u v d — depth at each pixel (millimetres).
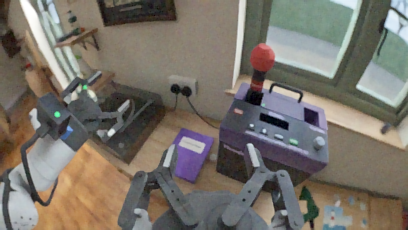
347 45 398
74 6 632
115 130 275
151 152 694
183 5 465
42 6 937
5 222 65
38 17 1127
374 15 235
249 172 142
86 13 647
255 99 418
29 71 1879
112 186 1324
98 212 1117
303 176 336
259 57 316
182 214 86
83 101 243
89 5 596
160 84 837
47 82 2120
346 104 543
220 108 770
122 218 86
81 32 651
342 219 566
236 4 396
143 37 642
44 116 115
